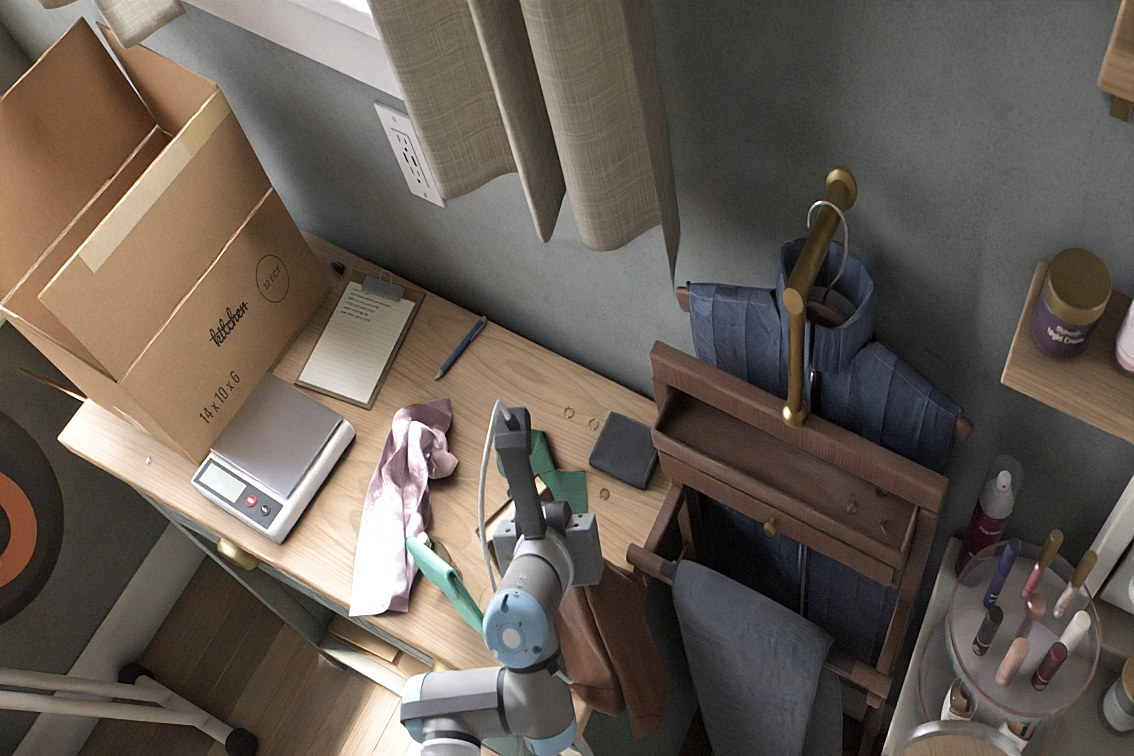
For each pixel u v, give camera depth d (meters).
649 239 0.997
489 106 0.850
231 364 1.163
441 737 0.732
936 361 0.930
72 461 1.628
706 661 1.116
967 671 0.858
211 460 1.139
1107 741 1.043
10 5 1.267
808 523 0.894
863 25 0.680
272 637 1.908
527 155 0.804
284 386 1.173
